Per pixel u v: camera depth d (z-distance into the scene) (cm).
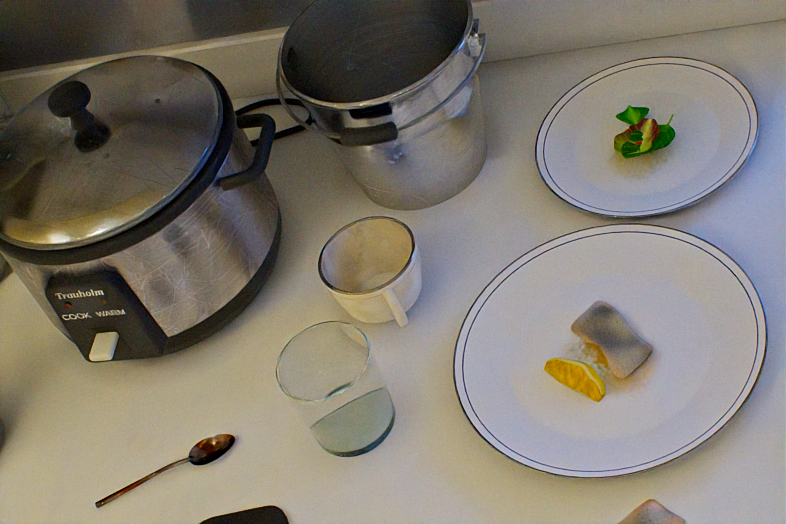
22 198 130.7
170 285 132.0
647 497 115.3
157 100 133.3
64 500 132.9
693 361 121.7
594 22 149.8
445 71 132.0
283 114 160.2
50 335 147.9
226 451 130.1
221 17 157.0
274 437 130.5
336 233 135.9
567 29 150.9
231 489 128.1
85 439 137.1
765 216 130.6
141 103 133.1
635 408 120.3
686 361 121.9
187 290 133.2
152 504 129.6
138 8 157.4
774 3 145.2
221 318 137.5
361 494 123.7
